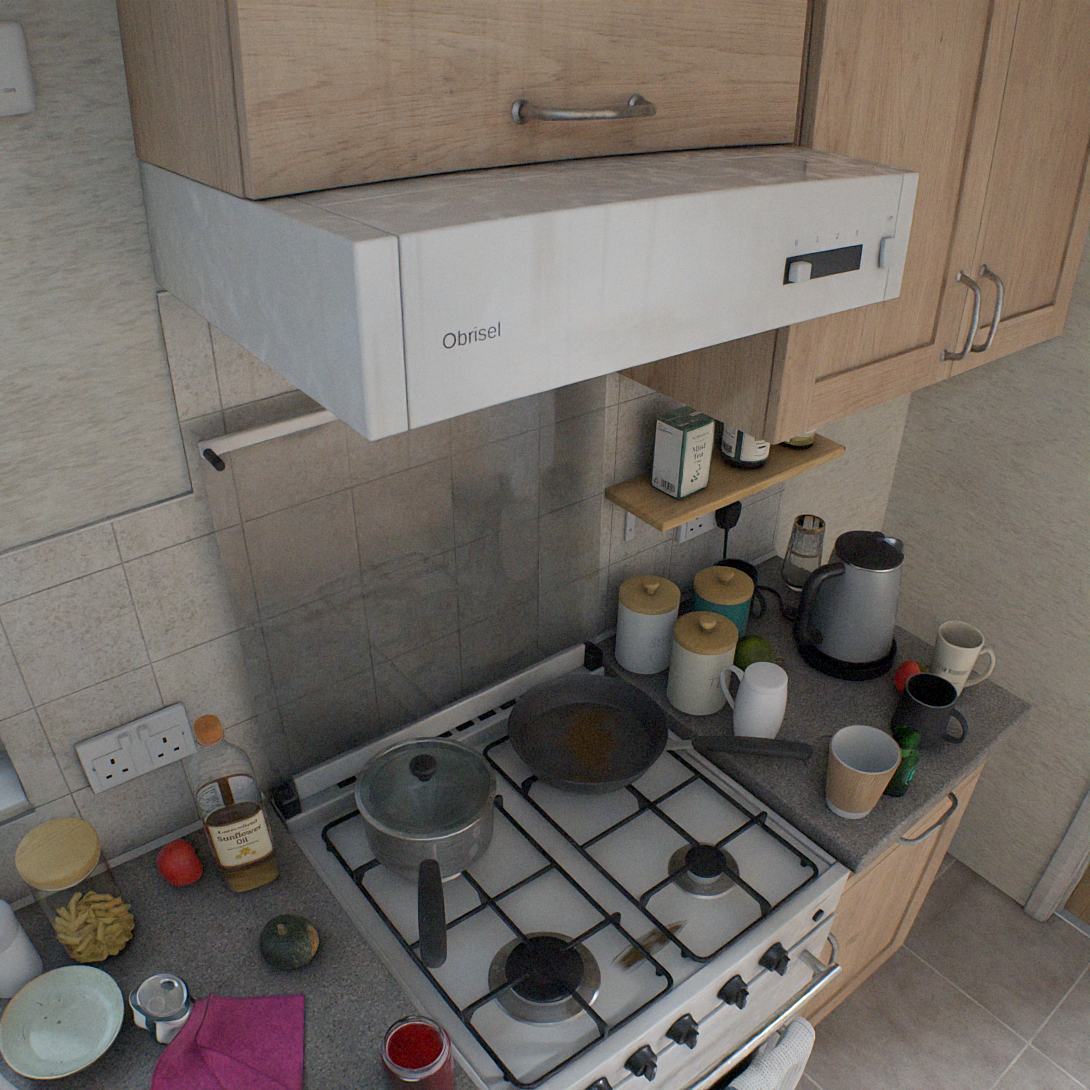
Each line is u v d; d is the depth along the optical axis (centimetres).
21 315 83.0
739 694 136.1
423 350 58.1
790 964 126.1
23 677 98.5
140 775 113.5
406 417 59.7
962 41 106.0
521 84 71.1
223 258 70.7
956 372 140.3
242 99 58.7
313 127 62.3
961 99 111.2
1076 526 176.9
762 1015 130.7
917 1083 176.9
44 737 103.4
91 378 90.4
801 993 120.5
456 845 115.3
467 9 65.1
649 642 152.0
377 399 57.6
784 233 74.9
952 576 206.3
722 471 153.3
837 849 125.7
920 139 109.2
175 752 115.4
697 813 134.1
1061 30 120.0
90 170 81.1
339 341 57.6
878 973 201.3
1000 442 185.5
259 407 103.7
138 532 100.6
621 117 73.3
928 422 198.6
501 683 145.8
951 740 138.7
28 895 110.9
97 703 106.3
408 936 114.8
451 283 57.2
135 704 109.9
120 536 99.4
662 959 112.7
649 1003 105.6
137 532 100.5
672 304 70.4
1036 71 120.2
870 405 127.3
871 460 201.0
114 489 97.4
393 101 65.2
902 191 83.0
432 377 59.5
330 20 59.3
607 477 146.7
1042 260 146.2
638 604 149.4
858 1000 195.3
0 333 82.4
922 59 102.6
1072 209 146.1
